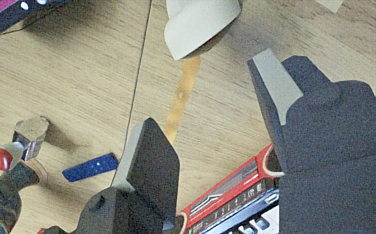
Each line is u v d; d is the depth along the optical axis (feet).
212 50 0.867
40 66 0.971
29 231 1.872
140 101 1.032
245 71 0.905
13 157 0.969
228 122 1.059
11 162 0.966
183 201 1.448
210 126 1.082
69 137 1.203
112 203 0.174
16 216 1.182
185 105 1.024
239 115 1.031
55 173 1.393
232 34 0.827
